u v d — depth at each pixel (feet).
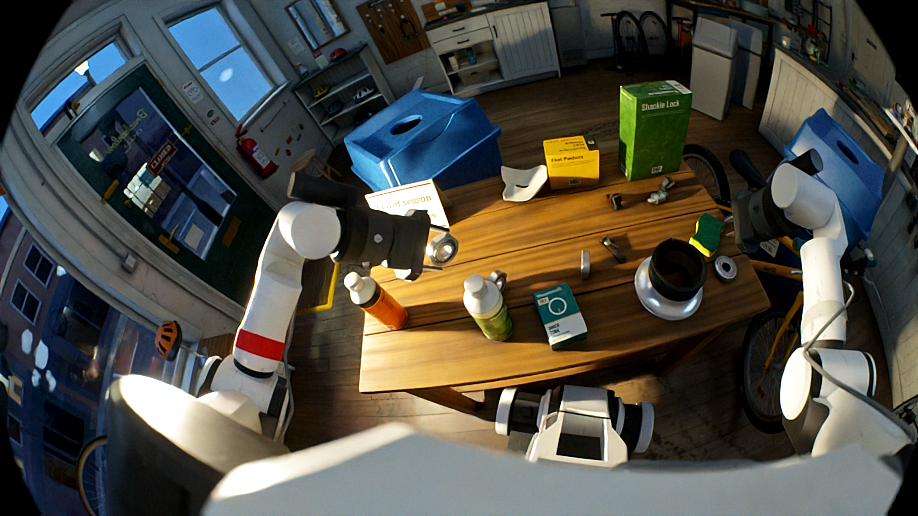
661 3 5.897
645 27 6.995
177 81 3.565
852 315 2.000
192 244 4.538
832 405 0.315
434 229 1.664
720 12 4.306
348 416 4.590
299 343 5.795
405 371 2.107
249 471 0.199
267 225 6.893
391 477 0.197
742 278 1.566
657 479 0.166
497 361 1.937
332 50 7.889
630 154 2.098
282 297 1.096
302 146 8.664
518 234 2.411
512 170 2.767
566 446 1.564
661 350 3.027
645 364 3.576
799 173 0.611
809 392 0.421
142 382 0.308
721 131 5.087
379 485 0.187
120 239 2.707
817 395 0.398
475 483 0.193
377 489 0.182
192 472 0.220
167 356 3.116
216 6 4.204
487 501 0.174
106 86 1.603
